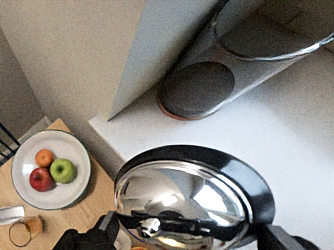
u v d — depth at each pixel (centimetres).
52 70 37.4
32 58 45.3
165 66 23.5
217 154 9.9
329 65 21.0
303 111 21.4
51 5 20.9
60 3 19.1
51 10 21.6
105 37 16.5
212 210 8.7
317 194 20.3
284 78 22.4
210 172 9.5
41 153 45.9
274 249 8.0
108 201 43.0
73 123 54.8
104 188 43.7
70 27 20.5
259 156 22.5
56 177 41.5
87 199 45.0
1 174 56.2
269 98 22.7
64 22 20.9
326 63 21.1
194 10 15.4
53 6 20.7
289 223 20.9
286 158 21.6
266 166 22.2
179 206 9.3
